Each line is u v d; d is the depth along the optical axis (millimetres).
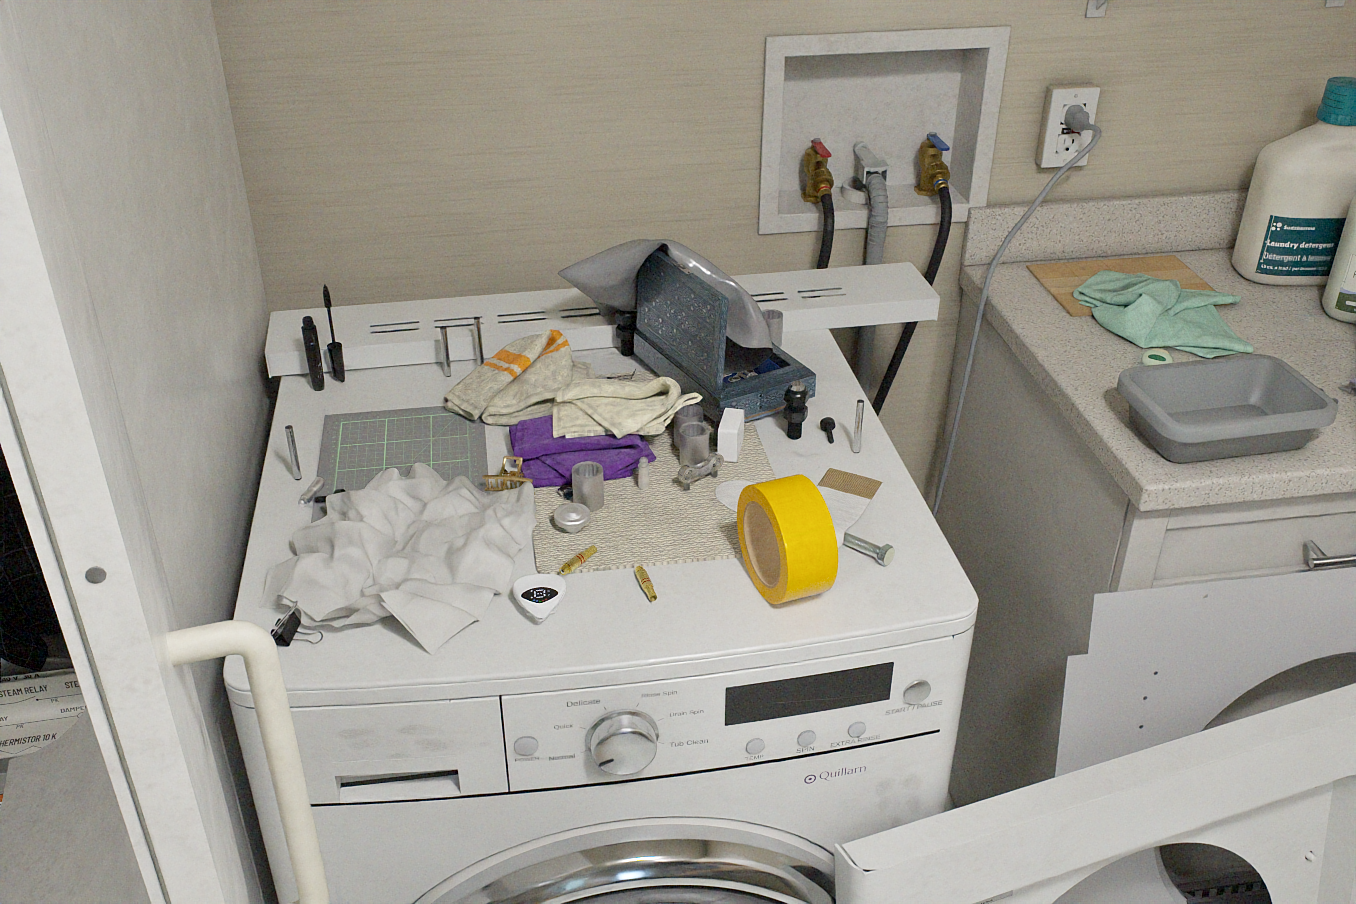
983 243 1960
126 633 536
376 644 1160
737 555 1264
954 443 2027
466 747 1167
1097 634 1477
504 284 1896
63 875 885
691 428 1392
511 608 1202
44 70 894
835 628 1177
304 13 1655
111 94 1055
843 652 1182
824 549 1150
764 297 1680
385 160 1772
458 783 1208
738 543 1279
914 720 1253
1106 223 1973
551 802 1217
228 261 1476
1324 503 1564
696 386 1461
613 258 1478
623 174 1834
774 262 1944
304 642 1162
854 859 1237
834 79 1899
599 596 1216
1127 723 1533
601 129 1795
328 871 1241
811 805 1283
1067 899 1626
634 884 1219
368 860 1236
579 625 1181
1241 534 1581
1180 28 1844
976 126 1881
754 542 1230
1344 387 1655
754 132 1830
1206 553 1589
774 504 1152
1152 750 1360
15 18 517
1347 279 1786
